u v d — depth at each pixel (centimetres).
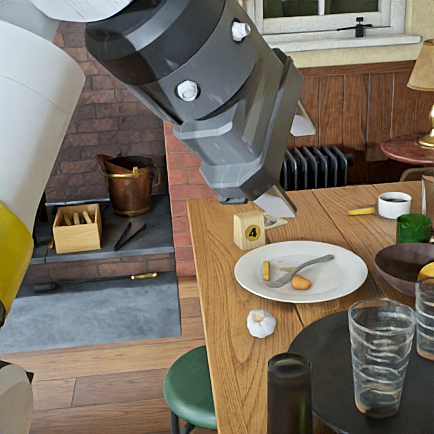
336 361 99.8
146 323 252.5
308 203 165.6
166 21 33.6
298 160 252.3
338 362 99.5
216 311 116.9
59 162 342.2
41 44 28.3
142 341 241.5
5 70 27.5
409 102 270.0
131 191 315.6
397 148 248.2
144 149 343.8
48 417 203.3
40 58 28.2
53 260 284.8
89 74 325.8
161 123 339.2
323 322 108.2
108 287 282.6
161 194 353.6
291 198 169.7
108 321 255.5
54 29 36.4
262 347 105.3
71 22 315.2
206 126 40.9
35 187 29.0
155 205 337.9
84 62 323.2
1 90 27.3
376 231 146.7
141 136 340.9
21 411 25.2
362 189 173.2
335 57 259.5
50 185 346.7
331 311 114.9
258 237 141.3
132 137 340.6
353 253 132.6
